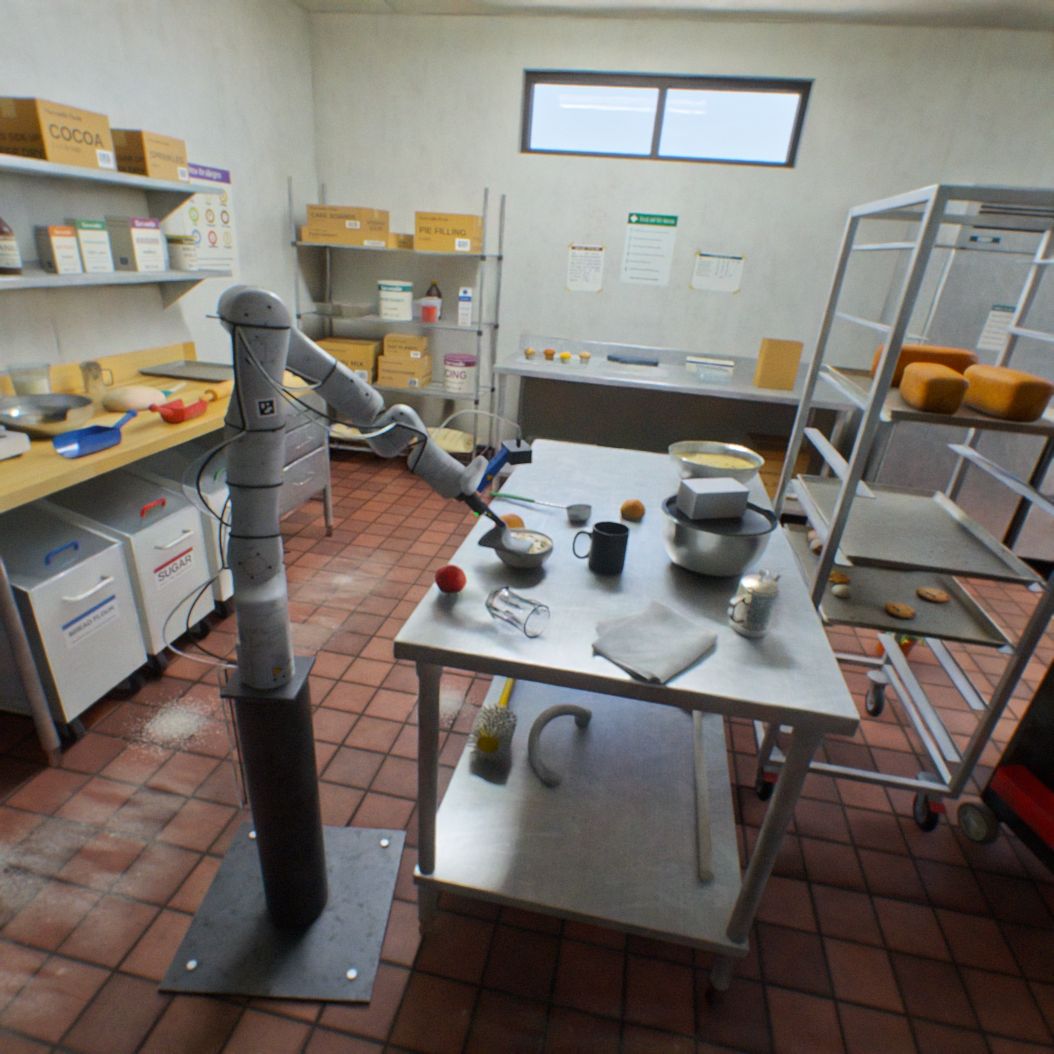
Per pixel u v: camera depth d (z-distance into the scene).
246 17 3.274
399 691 2.339
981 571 1.613
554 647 1.129
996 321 3.081
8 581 1.653
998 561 1.678
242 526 1.067
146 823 1.745
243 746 1.281
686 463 1.898
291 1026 1.322
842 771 1.864
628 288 4.074
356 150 4.041
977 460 1.901
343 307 4.051
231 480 1.043
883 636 2.358
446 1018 1.357
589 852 1.491
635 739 1.853
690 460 2.014
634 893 1.402
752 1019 1.396
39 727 1.826
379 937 1.494
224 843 1.706
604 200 3.894
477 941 1.514
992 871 1.792
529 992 1.417
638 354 4.182
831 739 2.257
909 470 3.444
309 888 1.471
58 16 2.309
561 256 4.071
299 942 1.470
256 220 3.620
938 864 1.800
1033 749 1.707
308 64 3.865
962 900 1.700
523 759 1.750
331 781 1.930
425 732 1.230
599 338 4.235
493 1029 1.344
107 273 2.423
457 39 3.693
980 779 2.120
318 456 3.187
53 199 2.410
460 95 3.807
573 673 1.070
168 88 2.858
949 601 1.849
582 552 1.490
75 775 1.877
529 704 1.964
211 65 3.091
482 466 1.247
